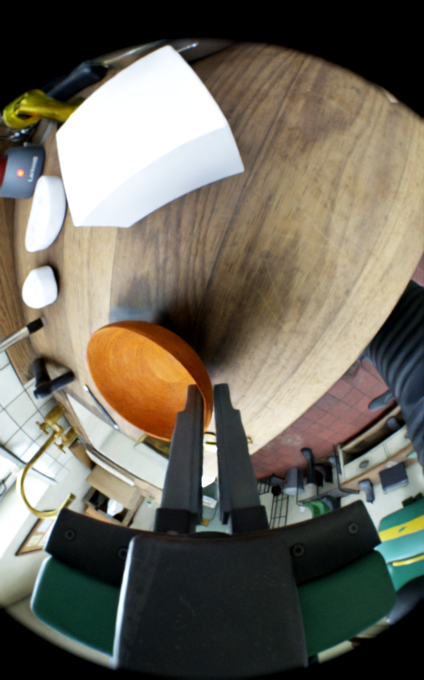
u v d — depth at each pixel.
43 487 0.468
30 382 0.338
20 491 0.242
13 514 0.279
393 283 0.072
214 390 0.125
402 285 0.069
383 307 0.083
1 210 0.090
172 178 0.063
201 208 0.091
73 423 0.520
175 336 0.111
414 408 0.196
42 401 0.402
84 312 0.178
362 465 0.908
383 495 0.731
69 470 0.646
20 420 0.318
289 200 0.073
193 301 0.132
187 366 0.098
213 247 0.105
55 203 0.089
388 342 0.282
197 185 0.078
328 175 0.053
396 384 0.236
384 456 0.764
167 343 0.097
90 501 0.947
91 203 0.058
